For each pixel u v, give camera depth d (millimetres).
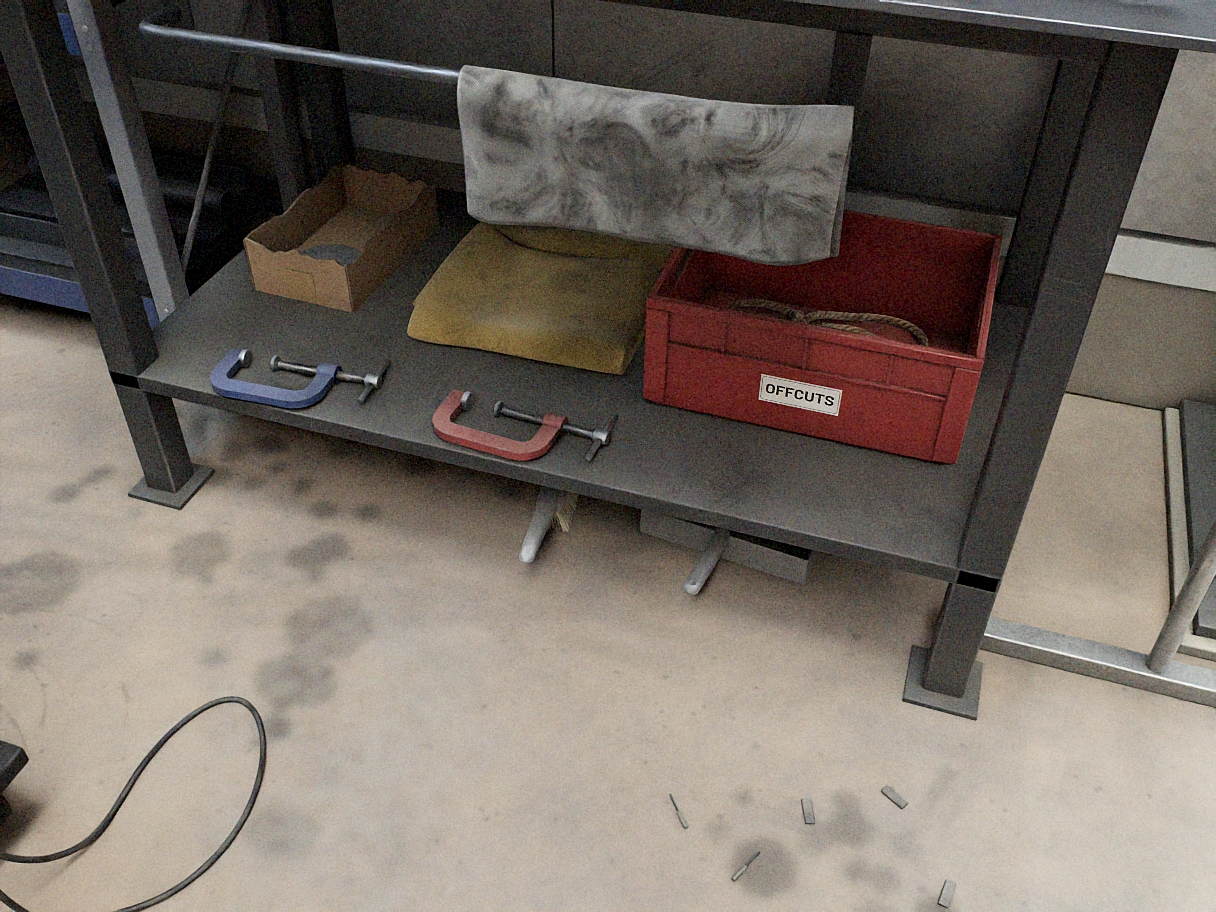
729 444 1452
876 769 1352
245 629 1507
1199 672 1427
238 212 2044
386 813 1303
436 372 1562
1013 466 1182
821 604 1548
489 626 1514
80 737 1377
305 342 1613
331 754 1362
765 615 1532
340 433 1488
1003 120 1655
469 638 1498
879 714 1411
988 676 1457
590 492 1406
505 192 1084
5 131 2198
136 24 2043
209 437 1803
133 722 1394
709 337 1411
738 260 1661
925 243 1551
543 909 1217
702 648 1488
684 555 1615
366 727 1391
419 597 1552
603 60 1798
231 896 1226
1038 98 1621
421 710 1411
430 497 1702
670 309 1396
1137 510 1692
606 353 1554
